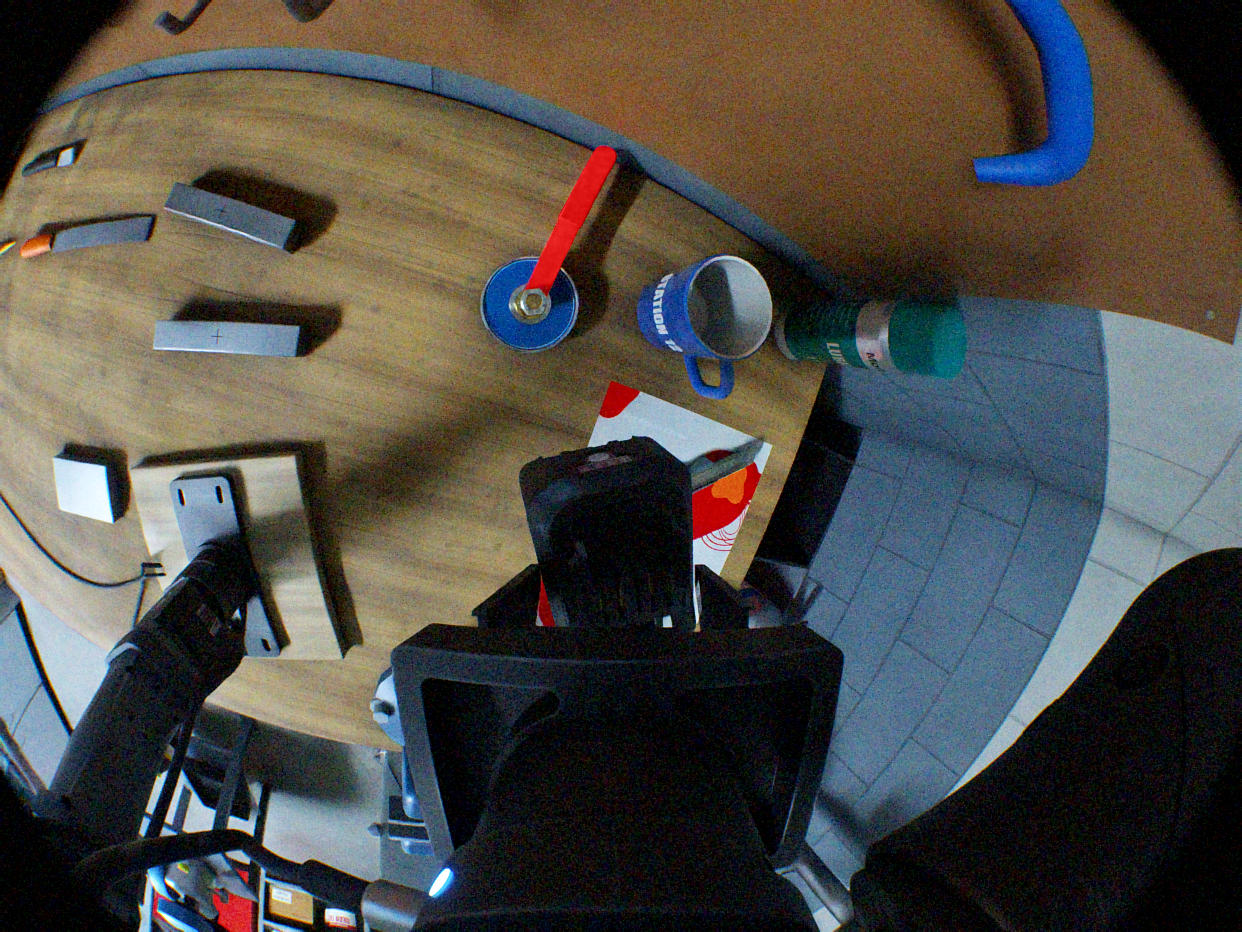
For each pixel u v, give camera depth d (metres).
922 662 0.854
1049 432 0.421
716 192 0.329
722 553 0.485
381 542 0.343
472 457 0.355
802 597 1.298
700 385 0.368
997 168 0.082
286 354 0.253
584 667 0.079
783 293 0.420
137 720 0.088
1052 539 0.621
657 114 0.224
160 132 0.130
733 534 0.483
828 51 0.116
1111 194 0.068
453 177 0.281
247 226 0.207
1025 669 0.589
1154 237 0.058
